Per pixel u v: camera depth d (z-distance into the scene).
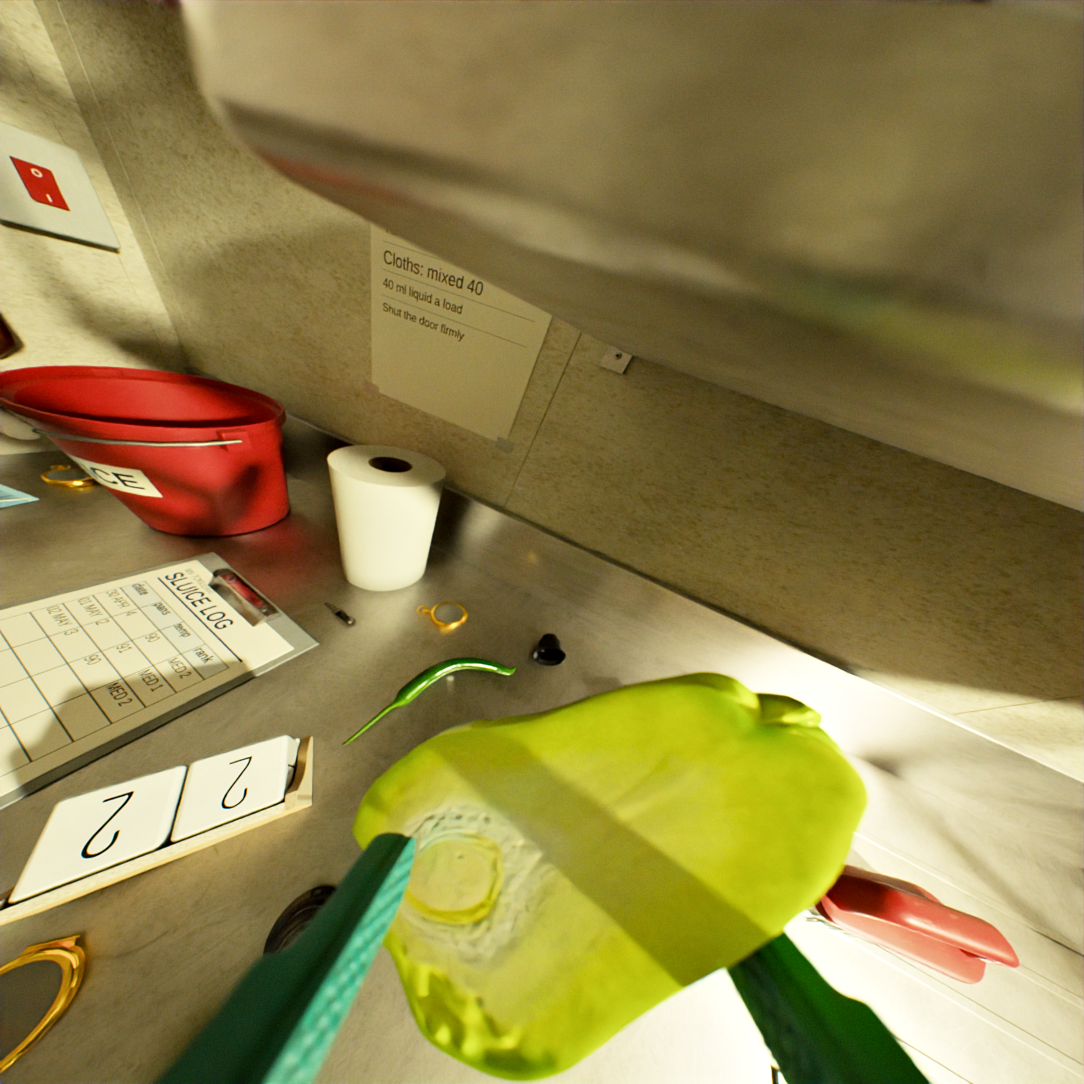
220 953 0.183
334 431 0.482
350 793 0.255
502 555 0.479
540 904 0.071
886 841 0.349
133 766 0.233
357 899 0.064
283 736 0.222
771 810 0.059
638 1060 0.194
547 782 0.078
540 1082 0.179
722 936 0.057
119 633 0.296
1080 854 0.378
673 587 0.398
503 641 0.419
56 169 0.324
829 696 0.387
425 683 0.326
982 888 0.337
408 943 0.082
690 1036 0.206
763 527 0.309
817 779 0.058
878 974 0.258
